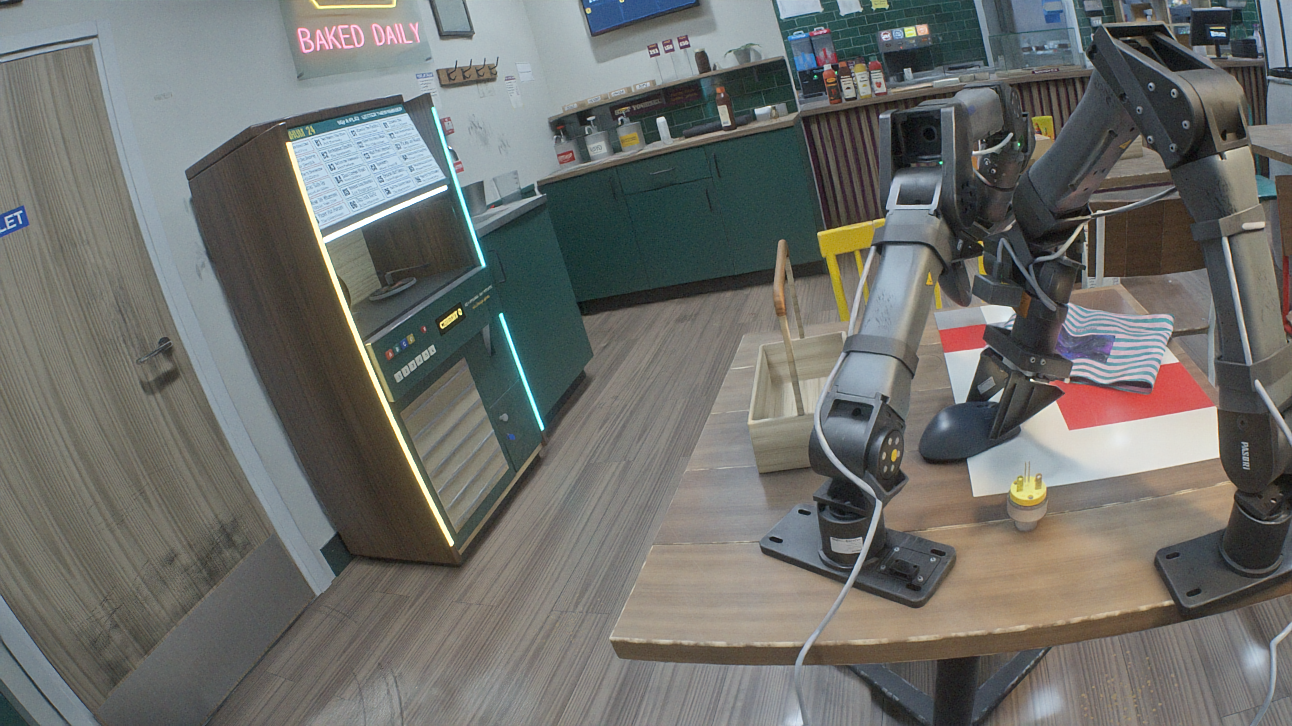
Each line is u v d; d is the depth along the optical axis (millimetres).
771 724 1178
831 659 494
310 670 1639
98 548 1275
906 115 591
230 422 1791
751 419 734
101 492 1322
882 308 558
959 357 852
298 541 1970
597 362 3396
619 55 3989
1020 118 698
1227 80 308
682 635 546
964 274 896
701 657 539
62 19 1195
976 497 587
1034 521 501
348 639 1756
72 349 1293
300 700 1516
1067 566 458
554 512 2186
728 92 3873
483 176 3388
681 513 723
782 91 3771
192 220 1724
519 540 2078
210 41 1764
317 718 1441
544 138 4090
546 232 2898
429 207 2254
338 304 1636
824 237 1446
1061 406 664
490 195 3435
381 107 2021
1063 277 580
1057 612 420
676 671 1395
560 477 2399
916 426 738
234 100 1885
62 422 1238
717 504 720
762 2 3585
